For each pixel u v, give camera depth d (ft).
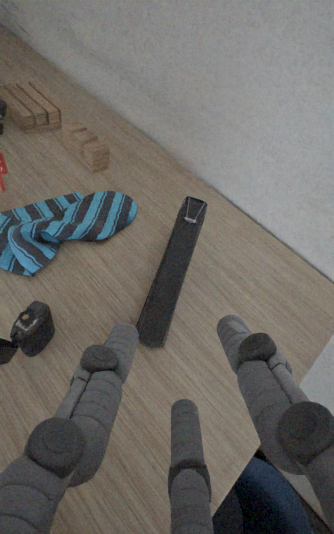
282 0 1.002
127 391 0.848
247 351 0.361
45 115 1.522
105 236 1.166
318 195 1.224
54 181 1.342
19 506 0.189
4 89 1.568
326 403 1.775
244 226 1.424
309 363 1.029
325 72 1.009
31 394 0.793
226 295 1.140
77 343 0.904
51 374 0.834
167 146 1.738
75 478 0.244
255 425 0.281
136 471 0.736
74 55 1.979
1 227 1.080
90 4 1.656
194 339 0.995
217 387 0.910
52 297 0.982
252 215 1.520
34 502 0.195
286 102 1.145
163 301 0.879
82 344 0.905
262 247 1.357
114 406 0.318
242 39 1.155
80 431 0.256
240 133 1.351
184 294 1.101
